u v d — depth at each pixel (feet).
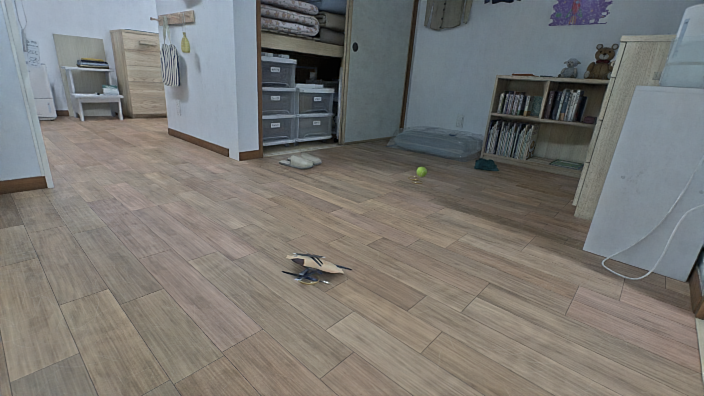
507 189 6.810
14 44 4.518
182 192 5.398
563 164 8.427
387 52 10.376
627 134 3.863
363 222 4.752
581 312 3.128
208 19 7.208
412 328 2.771
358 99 9.972
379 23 9.770
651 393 2.319
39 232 3.859
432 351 2.547
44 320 2.579
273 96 8.273
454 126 10.899
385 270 3.590
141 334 2.511
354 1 8.848
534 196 6.481
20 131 4.808
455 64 10.484
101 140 8.510
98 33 11.772
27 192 4.959
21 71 4.625
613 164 4.003
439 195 6.143
